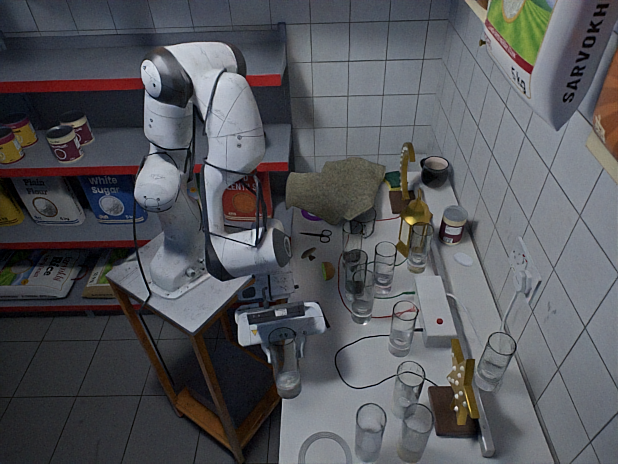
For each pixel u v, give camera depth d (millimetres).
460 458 962
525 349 1100
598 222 798
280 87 1854
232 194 1969
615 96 390
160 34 1710
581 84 523
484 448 949
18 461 1847
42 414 1993
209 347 2224
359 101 1924
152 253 1399
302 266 1389
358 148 2083
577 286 869
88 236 2038
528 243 1072
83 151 1827
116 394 2053
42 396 2056
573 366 889
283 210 2136
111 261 2335
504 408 1040
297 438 1003
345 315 1248
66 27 1718
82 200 2260
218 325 2320
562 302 925
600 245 794
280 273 1018
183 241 1236
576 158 863
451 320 1156
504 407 1042
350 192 1517
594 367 819
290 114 1916
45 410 2006
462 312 1244
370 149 2086
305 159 2124
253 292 1011
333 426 1021
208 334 2281
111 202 1994
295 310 959
